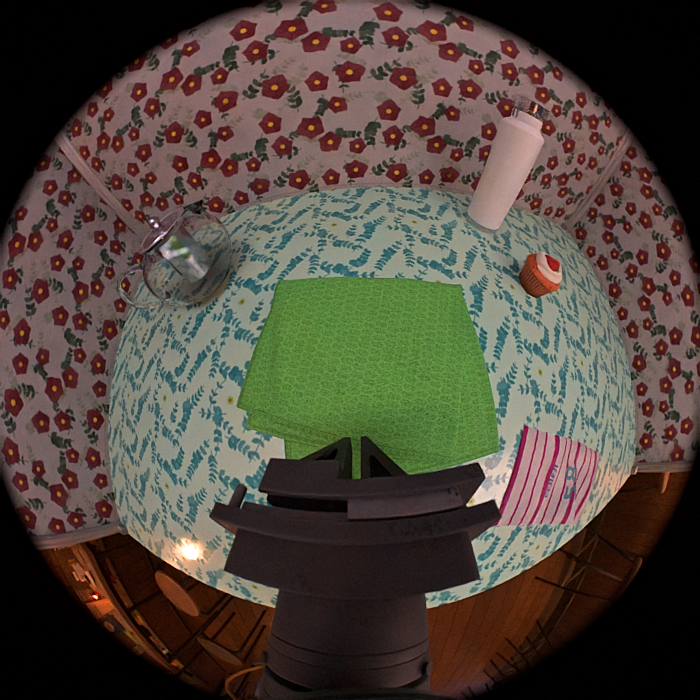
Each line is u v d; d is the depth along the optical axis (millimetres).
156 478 191
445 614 434
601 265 212
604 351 189
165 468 197
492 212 232
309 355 216
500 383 203
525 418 186
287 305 238
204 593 520
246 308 260
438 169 276
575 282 240
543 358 205
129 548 270
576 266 254
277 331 230
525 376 201
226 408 220
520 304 232
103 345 233
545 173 181
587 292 231
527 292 235
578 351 199
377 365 210
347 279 242
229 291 274
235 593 130
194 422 217
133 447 207
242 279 279
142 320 286
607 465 122
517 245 271
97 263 185
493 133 155
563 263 256
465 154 225
